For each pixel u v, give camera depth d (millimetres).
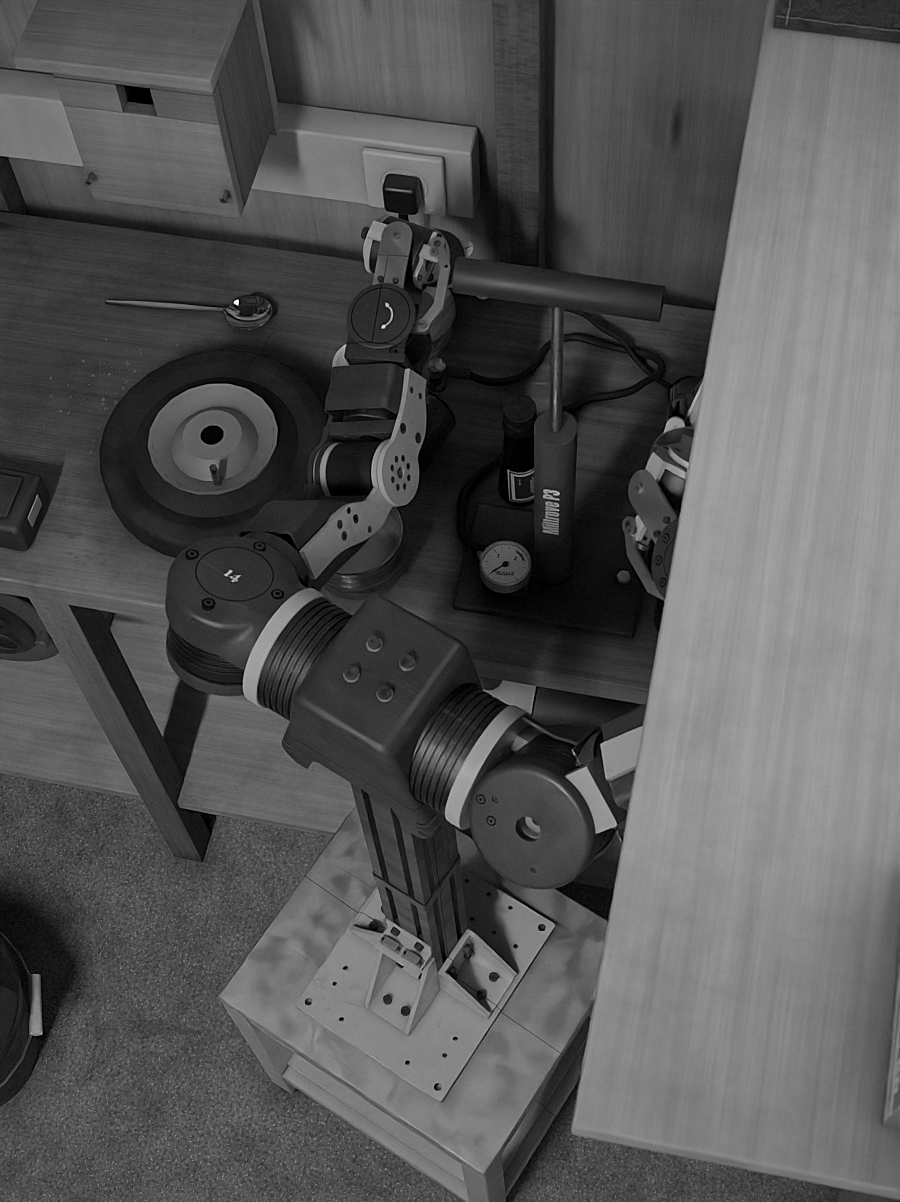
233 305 1859
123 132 1561
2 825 2559
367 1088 1891
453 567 1704
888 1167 829
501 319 1844
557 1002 1927
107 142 1578
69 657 1919
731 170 1704
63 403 1817
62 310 1875
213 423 1724
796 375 1048
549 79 1647
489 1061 1899
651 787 927
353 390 1525
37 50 1459
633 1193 2276
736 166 1698
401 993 1923
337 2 1615
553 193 1791
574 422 1468
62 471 1777
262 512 1448
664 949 885
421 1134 1873
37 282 1895
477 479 1742
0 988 2437
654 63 1600
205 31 1460
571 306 1291
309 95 1736
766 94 1157
